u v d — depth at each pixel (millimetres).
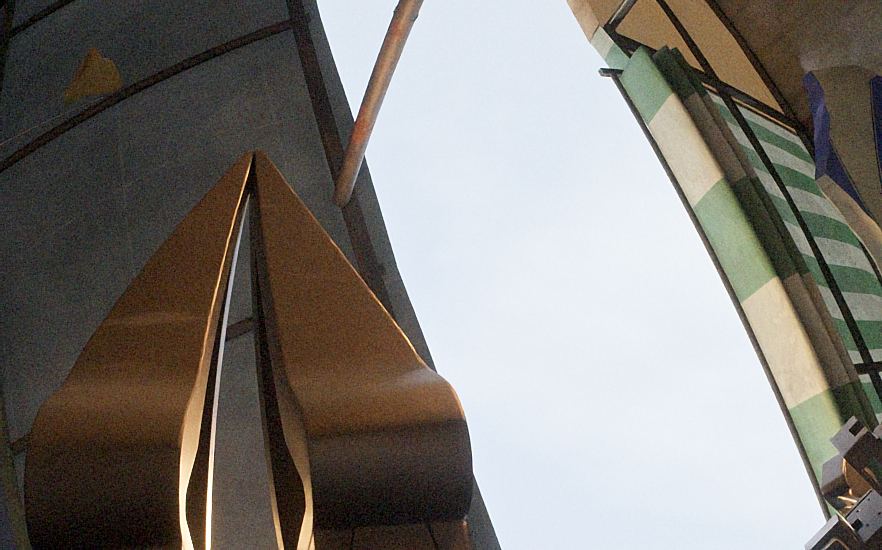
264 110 1575
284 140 1590
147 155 1485
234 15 1556
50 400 61
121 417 63
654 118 1931
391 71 1168
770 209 1875
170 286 79
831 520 479
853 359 2832
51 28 1396
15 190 1418
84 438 59
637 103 1960
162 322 76
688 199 1968
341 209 1629
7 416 1458
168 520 66
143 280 78
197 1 1512
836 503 531
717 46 3184
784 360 1900
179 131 1510
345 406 75
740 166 1842
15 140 1415
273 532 1561
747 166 1873
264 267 91
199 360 76
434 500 81
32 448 56
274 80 1595
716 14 3609
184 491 69
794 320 1811
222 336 103
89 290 1469
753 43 3544
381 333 89
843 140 2368
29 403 1464
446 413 79
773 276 1811
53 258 1442
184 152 1507
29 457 56
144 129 1491
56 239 1444
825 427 1856
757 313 1924
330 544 77
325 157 1653
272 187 96
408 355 89
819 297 1868
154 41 1496
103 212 1464
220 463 1539
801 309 1861
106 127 1478
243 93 1564
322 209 1637
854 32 2966
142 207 1480
